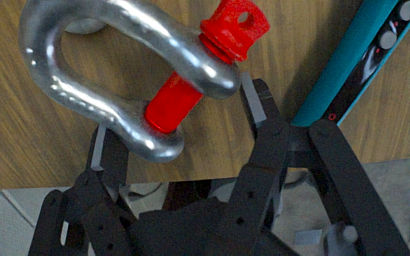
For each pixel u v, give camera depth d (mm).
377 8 118
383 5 115
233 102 189
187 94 113
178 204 1337
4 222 427
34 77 96
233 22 99
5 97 202
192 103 118
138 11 88
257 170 82
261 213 73
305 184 1461
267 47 163
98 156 113
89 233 82
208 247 68
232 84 104
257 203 75
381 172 1365
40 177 261
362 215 68
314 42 157
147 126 119
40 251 88
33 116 211
